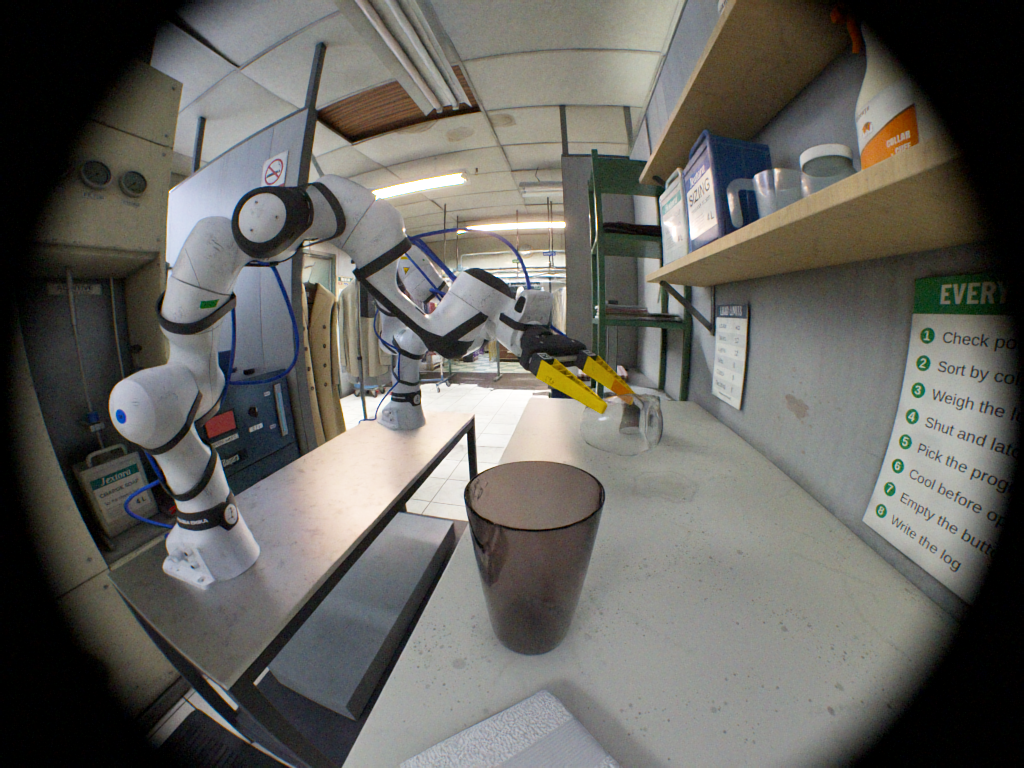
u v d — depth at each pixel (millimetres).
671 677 179
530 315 590
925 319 187
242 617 310
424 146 2309
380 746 128
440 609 275
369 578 978
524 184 2981
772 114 377
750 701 138
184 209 1250
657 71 1257
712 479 511
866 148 156
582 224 1970
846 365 336
